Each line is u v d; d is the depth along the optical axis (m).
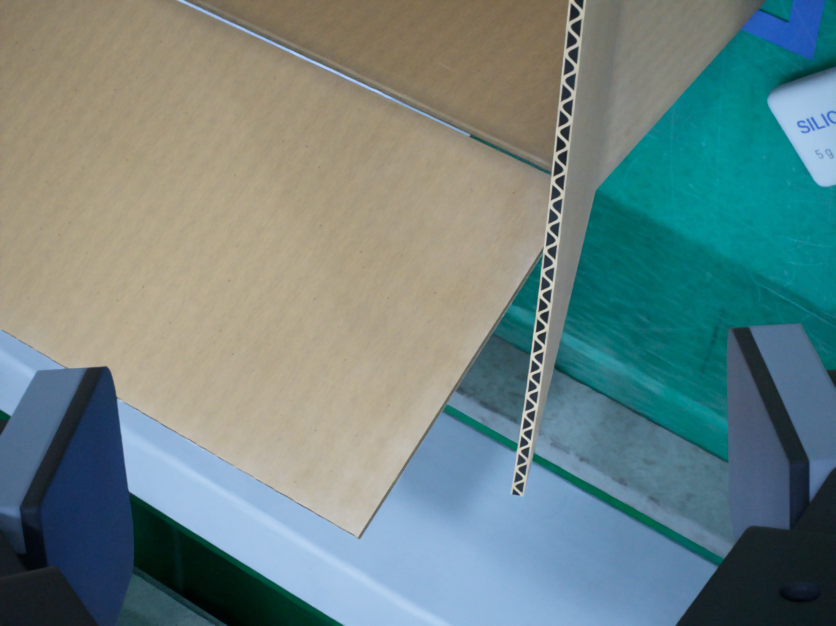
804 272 0.796
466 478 0.839
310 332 0.636
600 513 0.831
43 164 0.681
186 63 0.687
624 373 0.901
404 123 0.661
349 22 0.693
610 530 0.825
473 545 0.816
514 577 0.807
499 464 0.845
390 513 0.825
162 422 0.632
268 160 0.664
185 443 0.842
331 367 0.629
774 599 0.119
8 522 0.157
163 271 0.654
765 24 0.728
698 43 0.666
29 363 0.866
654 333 0.872
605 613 0.798
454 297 0.631
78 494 0.172
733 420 0.189
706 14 0.660
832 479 0.148
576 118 0.456
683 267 0.836
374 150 0.658
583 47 0.438
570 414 0.908
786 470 0.156
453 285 0.633
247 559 0.848
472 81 0.673
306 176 0.659
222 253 0.653
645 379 0.895
